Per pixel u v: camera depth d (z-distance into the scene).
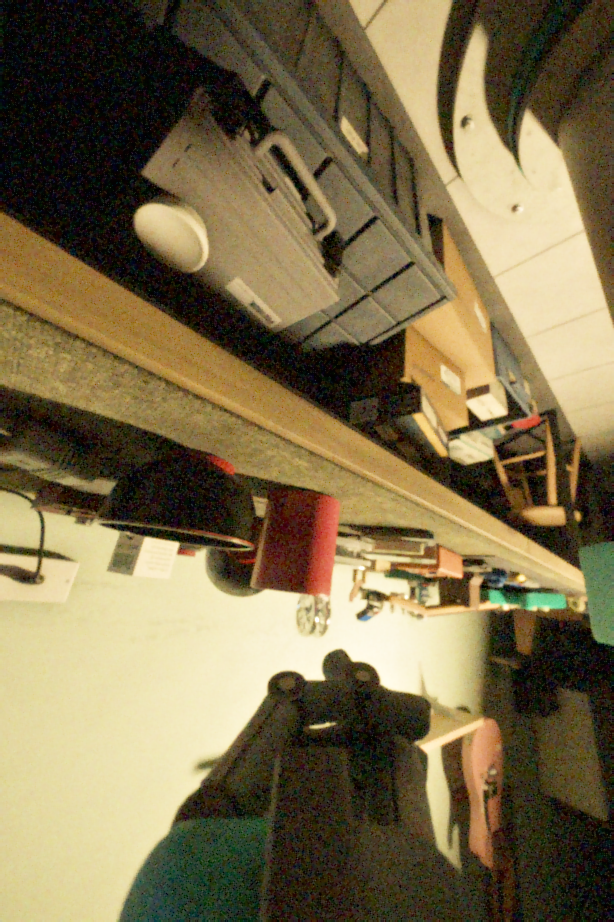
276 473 0.290
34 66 0.370
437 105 0.620
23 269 0.131
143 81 0.371
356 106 0.528
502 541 0.482
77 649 0.580
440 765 1.283
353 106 0.518
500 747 1.383
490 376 0.916
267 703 0.109
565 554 1.969
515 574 0.746
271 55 0.341
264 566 0.303
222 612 0.780
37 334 0.145
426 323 0.768
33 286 0.132
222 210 0.400
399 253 0.521
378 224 0.484
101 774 0.571
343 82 0.498
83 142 0.433
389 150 0.592
